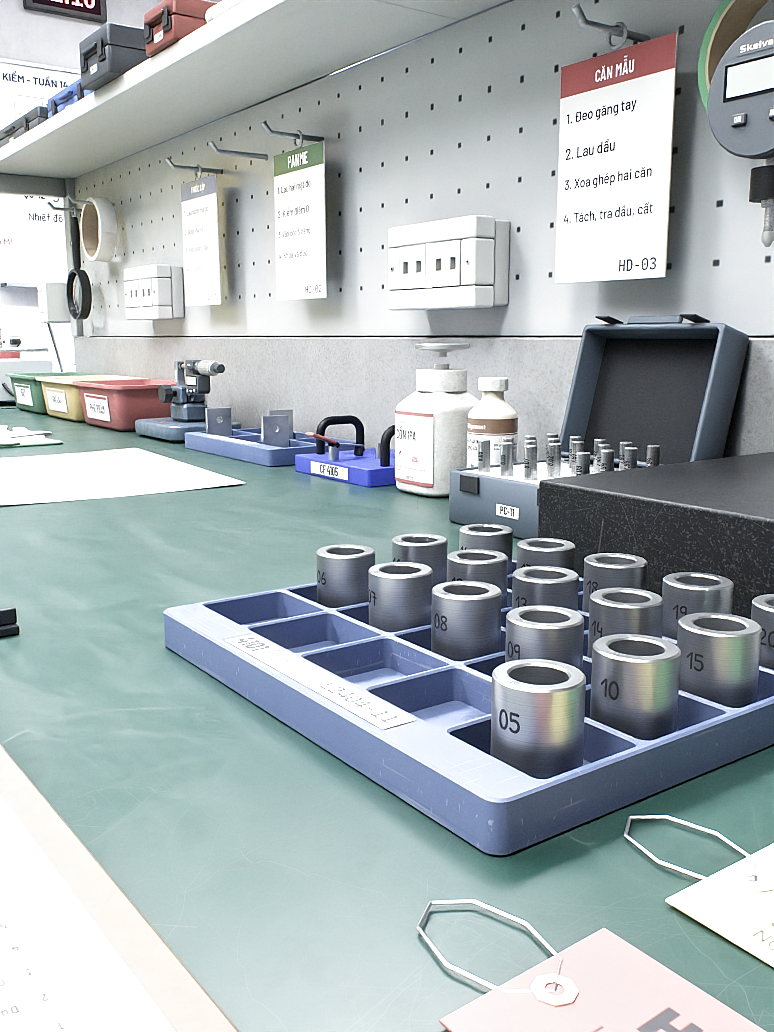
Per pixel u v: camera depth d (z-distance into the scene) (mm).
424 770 247
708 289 643
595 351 692
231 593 465
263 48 888
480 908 210
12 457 987
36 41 3519
